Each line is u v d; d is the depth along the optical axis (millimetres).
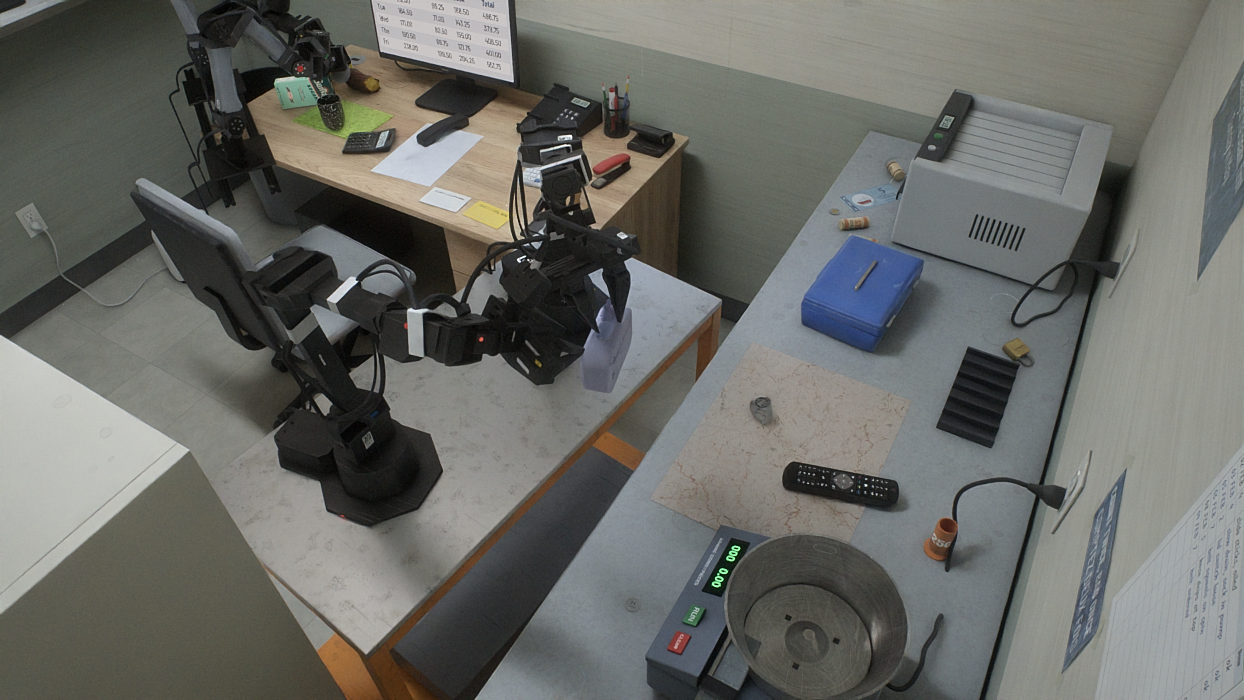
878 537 1336
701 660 1069
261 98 2752
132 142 3183
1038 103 1973
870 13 2048
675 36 2376
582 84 2664
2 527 869
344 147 2483
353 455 1337
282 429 1450
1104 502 919
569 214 1086
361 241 3040
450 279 3188
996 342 1643
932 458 1445
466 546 1336
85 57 2913
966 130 1856
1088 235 1880
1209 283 839
